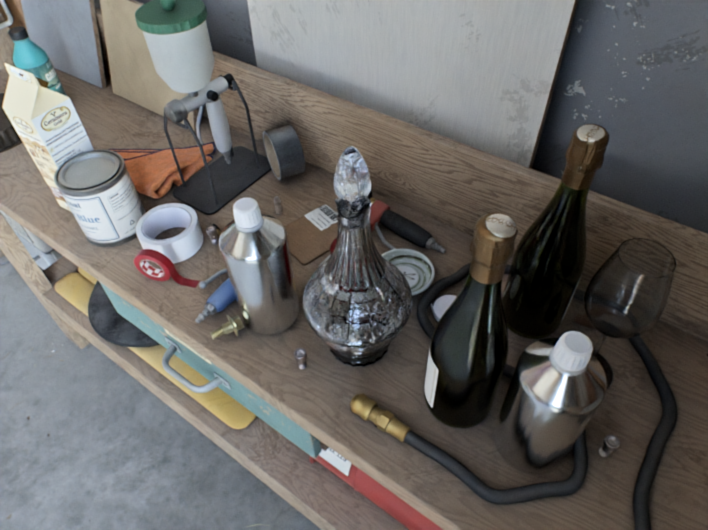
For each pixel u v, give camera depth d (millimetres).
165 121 907
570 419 528
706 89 687
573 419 528
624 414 691
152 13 780
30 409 1701
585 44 742
